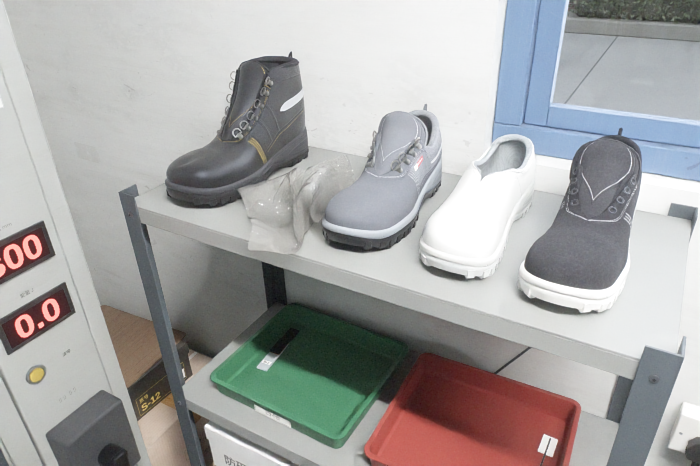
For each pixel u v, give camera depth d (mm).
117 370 1010
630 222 661
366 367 1161
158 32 1169
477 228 668
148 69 1235
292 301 1351
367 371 1151
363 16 920
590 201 659
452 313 659
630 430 603
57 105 1471
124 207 899
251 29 1045
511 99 896
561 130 888
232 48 1089
